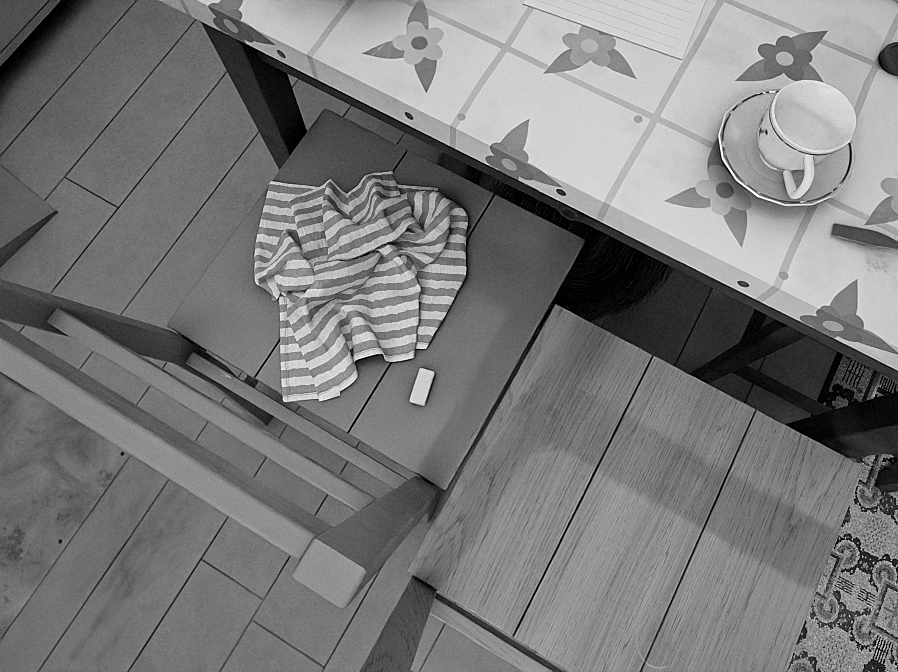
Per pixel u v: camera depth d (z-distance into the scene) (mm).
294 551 318
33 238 1302
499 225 814
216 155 1356
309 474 497
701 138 504
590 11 538
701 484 721
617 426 746
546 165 498
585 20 536
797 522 709
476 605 686
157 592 1110
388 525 424
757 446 733
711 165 497
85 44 1438
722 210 486
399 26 536
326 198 800
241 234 812
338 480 496
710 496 717
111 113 1387
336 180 833
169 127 1376
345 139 850
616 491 719
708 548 702
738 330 1242
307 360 756
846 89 517
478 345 769
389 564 1122
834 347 604
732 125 492
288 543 319
